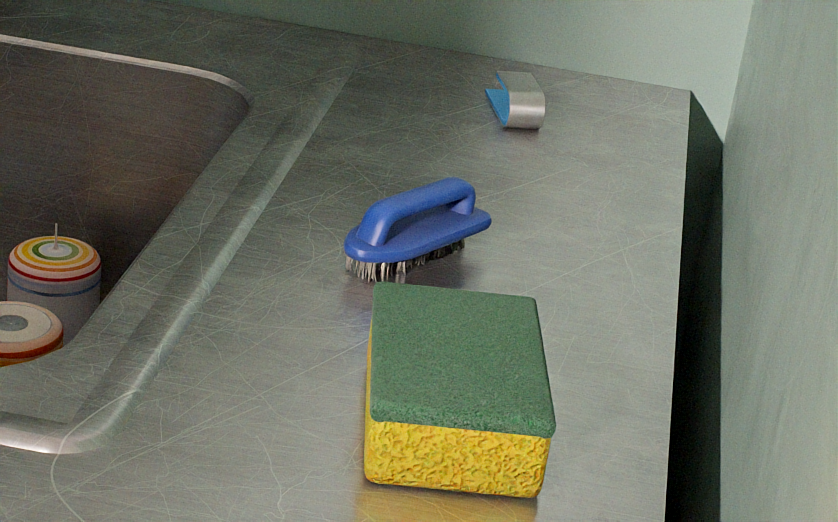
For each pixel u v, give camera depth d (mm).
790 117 700
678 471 949
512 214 862
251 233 804
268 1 1098
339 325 731
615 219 872
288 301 746
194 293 734
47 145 1021
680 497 900
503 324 672
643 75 1078
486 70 1060
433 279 783
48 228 1039
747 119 921
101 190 1026
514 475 618
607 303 782
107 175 1022
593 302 781
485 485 620
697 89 1076
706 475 777
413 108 983
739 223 848
